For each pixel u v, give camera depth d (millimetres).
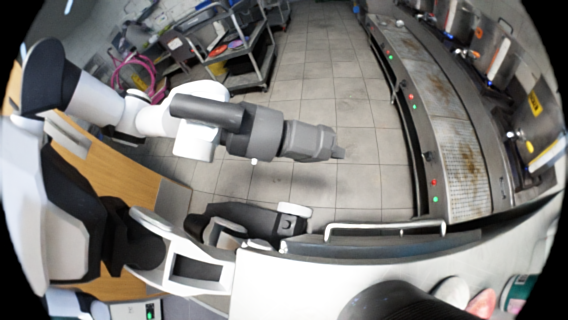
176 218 1032
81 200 115
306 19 2304
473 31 354
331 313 112
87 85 128
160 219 315
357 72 1397
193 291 260
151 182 852
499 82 237
